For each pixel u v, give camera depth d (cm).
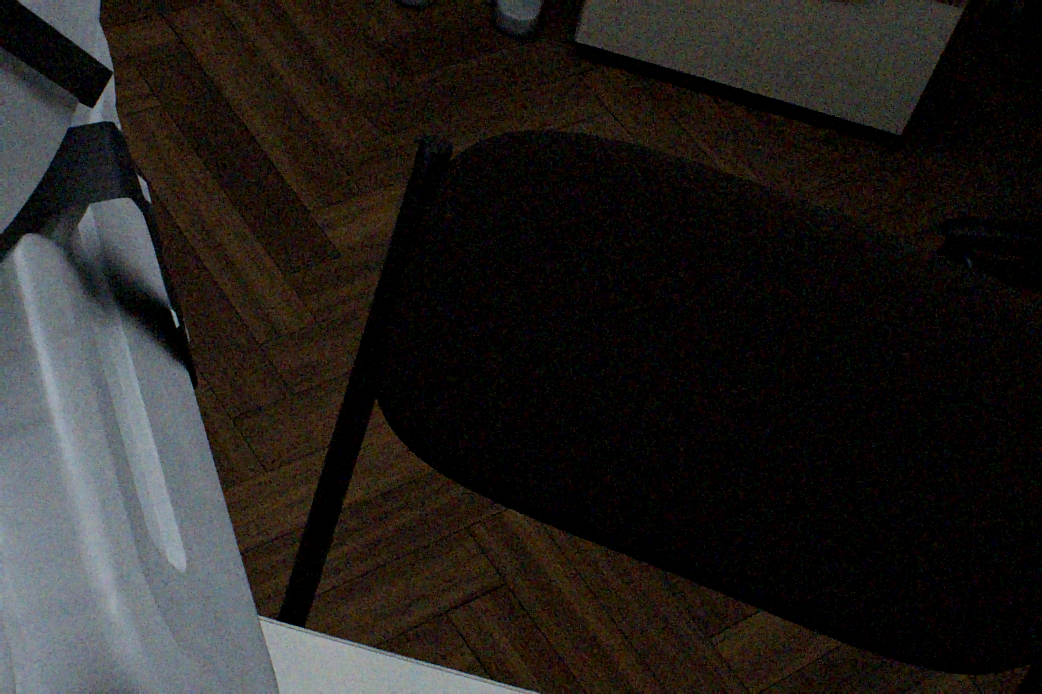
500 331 95.8
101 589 22.3
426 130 207.2
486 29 221.3
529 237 92.6
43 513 22.6
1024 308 88.3
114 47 206.2
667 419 96.0
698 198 89.7
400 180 201.1
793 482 95.9
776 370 92.9
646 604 170.2
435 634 163.5
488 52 218.5
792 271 90.0
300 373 180.2
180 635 24.0
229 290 185.5
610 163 90.1
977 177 221.6
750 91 217.5
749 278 90.7
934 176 220.0
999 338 88.8
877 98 214.5
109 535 22.7
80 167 23.9
